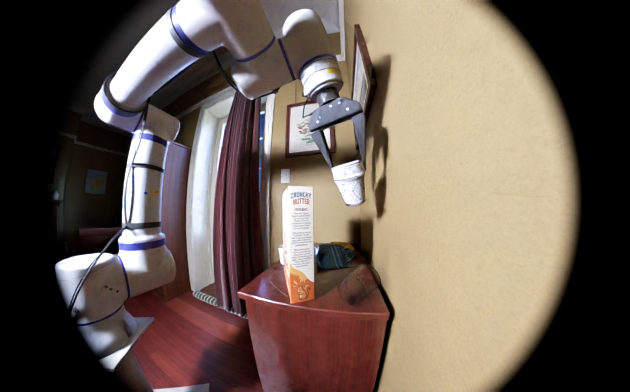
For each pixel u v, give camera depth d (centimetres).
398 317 23.7
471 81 7.4
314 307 27.5
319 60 21.1
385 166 36.0
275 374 29.3
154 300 87.6
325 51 20.6
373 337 24.7
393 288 28.7
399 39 16.3
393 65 21.3
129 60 12.6
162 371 35.0
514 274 5.2
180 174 120.6
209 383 38.6
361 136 27.8
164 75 18.0
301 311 27.6
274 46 19.5
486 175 8.1
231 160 98.0
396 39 17.2
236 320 90.2
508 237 6.1
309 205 31.8
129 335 19.0
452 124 11.2
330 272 45.5
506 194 6.4
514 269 5.2
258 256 94.1
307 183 98.0
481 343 5.9
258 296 30.8
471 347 6.7
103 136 159.3
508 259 5.8
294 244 30.0
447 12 6.3
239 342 69.7
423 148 17.6
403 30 14.3
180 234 118.7
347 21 54.9
